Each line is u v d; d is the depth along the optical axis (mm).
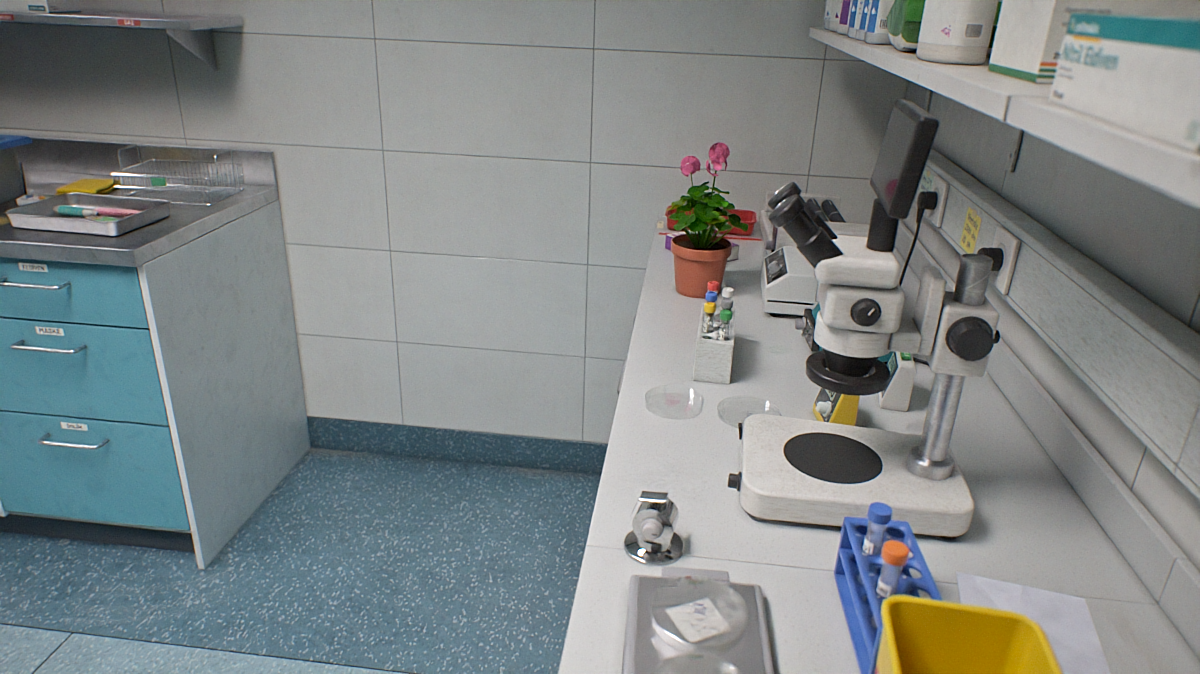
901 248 1953
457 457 2690
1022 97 654
